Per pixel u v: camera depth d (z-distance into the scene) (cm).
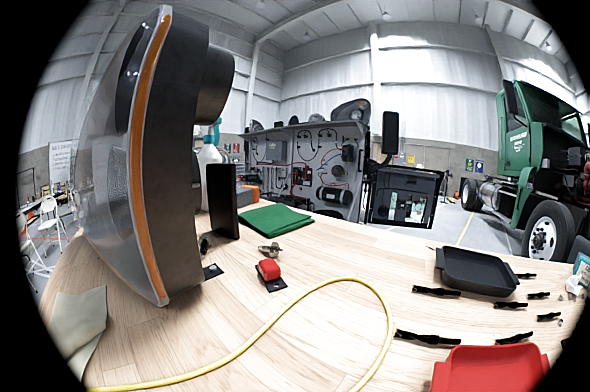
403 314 13.2
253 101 917.9
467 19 246.7
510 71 238.1
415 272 20.2
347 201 186.8
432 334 9.1
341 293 17.4
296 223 36.8
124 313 7.1
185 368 5.7
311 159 223.9
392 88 675.2
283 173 258.8
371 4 441.4
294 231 34.6
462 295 13.4
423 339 9.0
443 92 530.7
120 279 10.8
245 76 817.2
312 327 12.6
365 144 180.5
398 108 681.3
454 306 12.2
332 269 22.2
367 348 10.0
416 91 606.9
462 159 538.4
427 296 15.1
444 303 13.2
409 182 206.2
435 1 256.8
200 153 39.7
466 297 12.8
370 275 20.6
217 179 27.4
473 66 380.8
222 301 14.3
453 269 18.6
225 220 28.5
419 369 6.6
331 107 890.0
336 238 32.1
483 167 477.3
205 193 40.9
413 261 23.1
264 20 615.9
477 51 323.5
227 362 7.7
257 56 788.1
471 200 351.7
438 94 548.4
